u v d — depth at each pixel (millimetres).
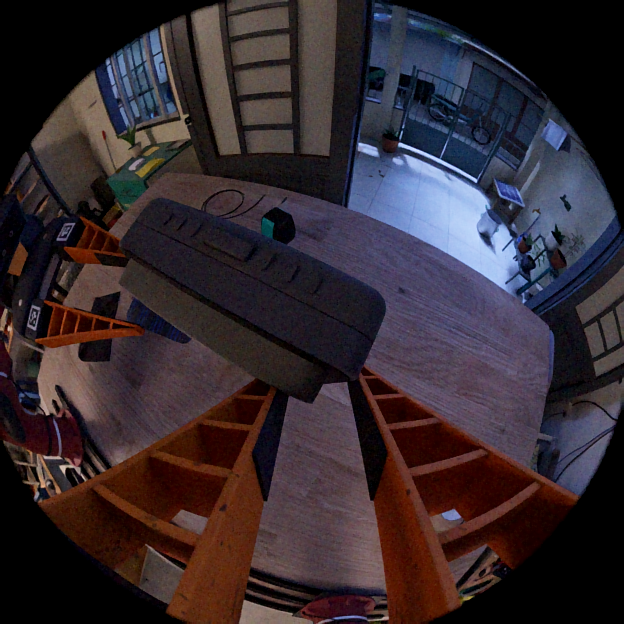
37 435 178
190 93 451
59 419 323
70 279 970
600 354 336
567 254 935
